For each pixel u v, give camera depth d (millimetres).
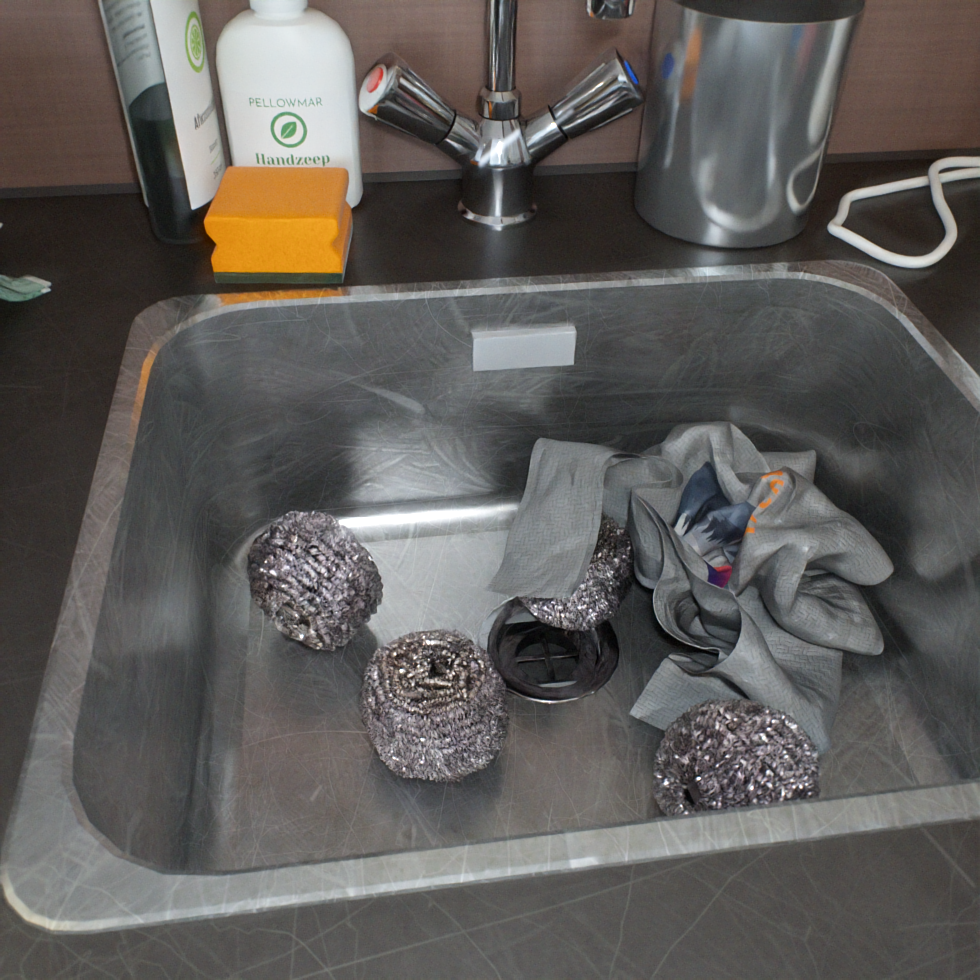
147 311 540
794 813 316
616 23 632
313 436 612
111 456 445
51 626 371
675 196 603
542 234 622
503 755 528
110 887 293
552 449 601
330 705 550
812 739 508
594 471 564
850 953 284
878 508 583
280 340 566
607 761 526
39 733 333
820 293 588
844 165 712
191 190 577
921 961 283
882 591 582
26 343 517
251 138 597
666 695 552
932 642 535
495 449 639
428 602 610
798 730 456
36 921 285
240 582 614
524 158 600
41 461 444
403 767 496
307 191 567
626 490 607
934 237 628
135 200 648
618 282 575
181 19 528
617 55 567
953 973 280
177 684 484
